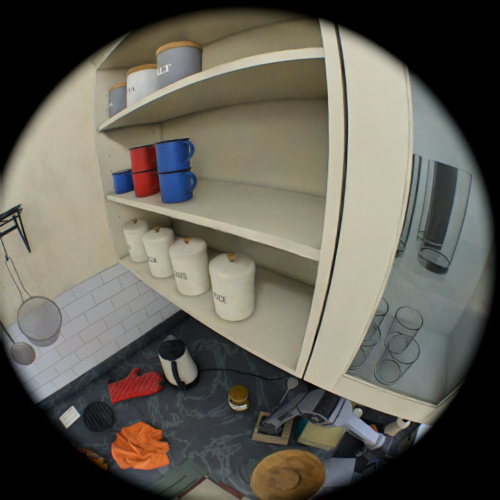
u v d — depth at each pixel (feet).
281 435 2.189
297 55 0.619
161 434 2.186
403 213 0.660
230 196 1.825
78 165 2.035
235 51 1.549
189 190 1.686
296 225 1.241
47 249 2.003
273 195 1.820
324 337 1.125
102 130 2.051
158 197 1.973
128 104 1.548
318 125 1.537
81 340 2.603
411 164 0.566
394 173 0.615
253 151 2.032
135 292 3.270
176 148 1.525
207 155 2.409
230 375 3.153
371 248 0.789
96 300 2.732
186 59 1.125
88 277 2.587
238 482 1.622
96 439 1.860
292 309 1.971
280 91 1.291
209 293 2.213
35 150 1.479
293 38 1.184
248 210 1.486
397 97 0.468
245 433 2.286
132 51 1.410
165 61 1.108
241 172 2.230
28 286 1.838
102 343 2.927
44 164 1.653
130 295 3.206
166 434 2.205
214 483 3.147
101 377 2.889
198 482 3.139
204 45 1.670
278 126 1.755
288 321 1.845
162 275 2.446
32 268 1.861
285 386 2.928
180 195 1.712
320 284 1.016
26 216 1.656
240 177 2.266
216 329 1.826
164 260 2.370
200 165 2.543
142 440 1.994
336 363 1.140
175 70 1.153
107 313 2.925
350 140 0.666
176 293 2.219
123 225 2.778
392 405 0.960
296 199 1.712
